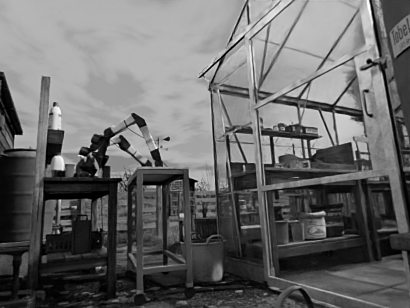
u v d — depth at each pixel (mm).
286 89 1953
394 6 927
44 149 1891
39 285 2368
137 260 1766
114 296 1911
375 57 1414
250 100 2307
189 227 1909
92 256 1906
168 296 1898
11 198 2908
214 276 2210
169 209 5604
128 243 2509
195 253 2212
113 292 1913
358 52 1497
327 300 1583
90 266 1894
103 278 2527
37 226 1788
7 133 4270
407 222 1254
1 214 2892
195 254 2212
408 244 817
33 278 1727
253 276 2217
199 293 1936
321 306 1570
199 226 4042
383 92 1372
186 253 1869
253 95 2283
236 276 2375
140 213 1828
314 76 1745
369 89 1434
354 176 1480
